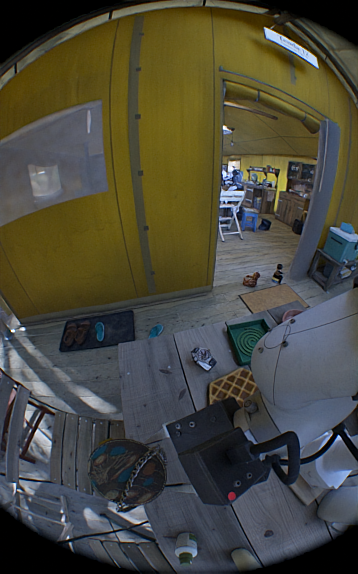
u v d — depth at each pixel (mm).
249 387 389
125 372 435
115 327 1459
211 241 1493
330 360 62
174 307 1686
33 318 1382
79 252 1193
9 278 1042
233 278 2075
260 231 3498
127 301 1629
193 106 753
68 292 1372
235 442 74
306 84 572
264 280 2045
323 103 704
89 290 1431
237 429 84
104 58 306
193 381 422
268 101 765
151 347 509
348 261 1648
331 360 62
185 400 379
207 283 1795
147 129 803
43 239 1014
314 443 210
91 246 1201
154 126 801
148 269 1478
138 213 1160
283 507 111
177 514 132
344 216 1763
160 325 1482
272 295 1801
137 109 686
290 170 3504
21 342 1181
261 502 140
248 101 2011
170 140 892
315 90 602
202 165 1060
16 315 1277
